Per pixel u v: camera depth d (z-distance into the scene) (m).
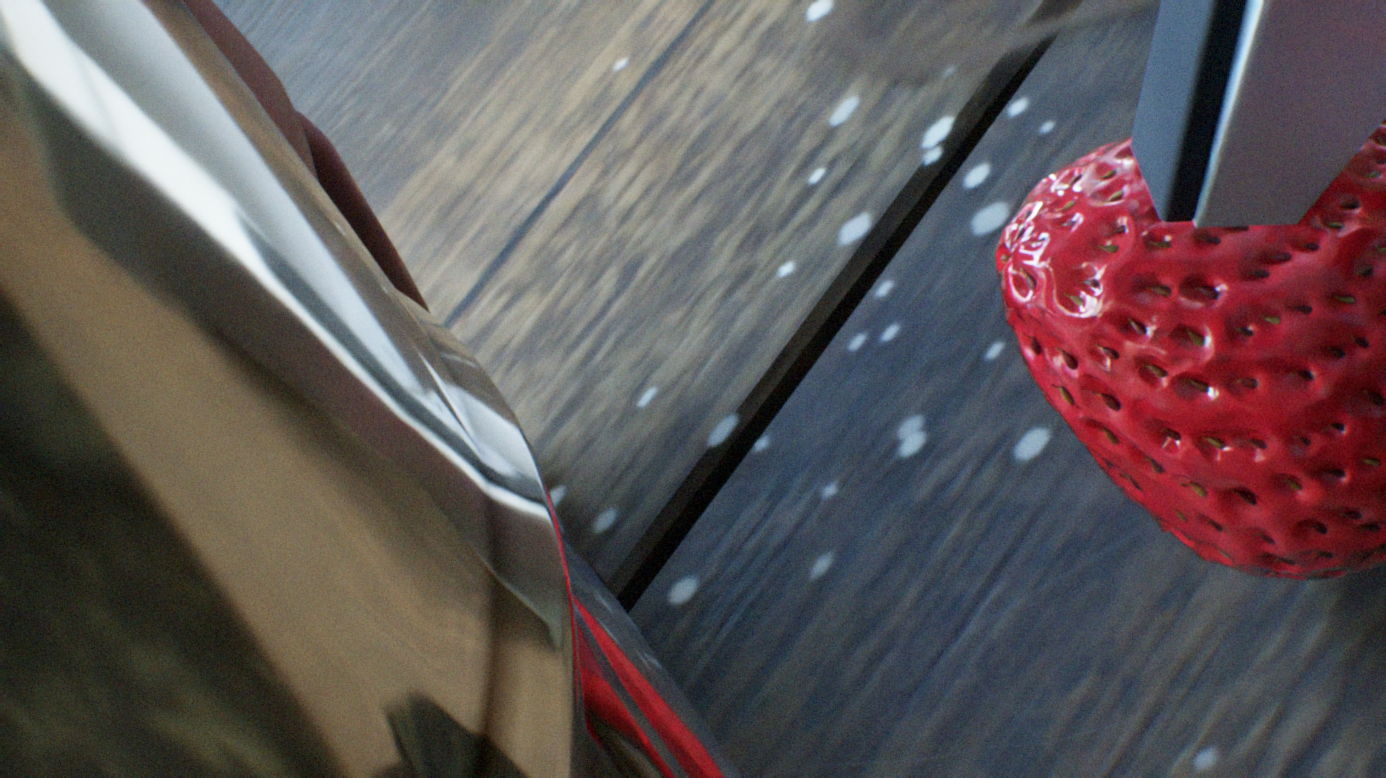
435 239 0.360
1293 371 0.222
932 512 0.280
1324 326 0.221
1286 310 0.221
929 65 0.327
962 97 0.320
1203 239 0.222
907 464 0.286
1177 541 0.260
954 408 0.288
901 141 0.321
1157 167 0.188
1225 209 0.187
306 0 0.420
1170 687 0.250
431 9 0.398
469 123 0.373
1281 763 0.239
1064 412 0.231
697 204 0.334
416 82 0.387
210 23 0.275
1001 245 0.229
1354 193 0.223
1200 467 0.226
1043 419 0.280
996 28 0.325
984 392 0.287
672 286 0.327
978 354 0.291
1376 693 0.238
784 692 0.275
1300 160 0.185
